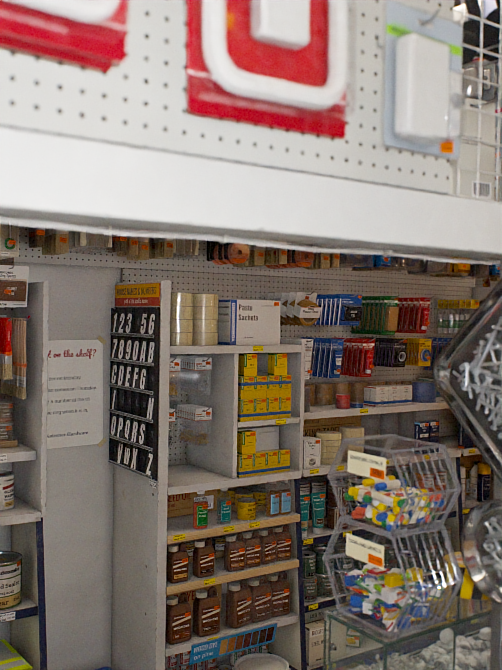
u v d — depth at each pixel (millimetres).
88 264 3036
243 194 948
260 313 3091
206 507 2959
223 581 2993
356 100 1048
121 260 3115
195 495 3180
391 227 1092
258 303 3084
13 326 2734
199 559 2953
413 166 1113
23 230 2886
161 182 884
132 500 2997
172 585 2872
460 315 4008
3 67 779
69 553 3047
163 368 2821
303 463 3237
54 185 813
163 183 886
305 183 1002
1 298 2587
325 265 3355
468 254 1258
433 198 1139
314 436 3542
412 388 3801
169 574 2899
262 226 966
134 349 2946
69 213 832
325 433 3358
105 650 3147
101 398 3104
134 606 2982
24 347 2639
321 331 3718
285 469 3177
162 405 2823
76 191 827
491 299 1316
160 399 2817
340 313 3437
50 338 2978
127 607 3033
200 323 2954
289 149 986
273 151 972
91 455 3088
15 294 2611
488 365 1330
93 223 920
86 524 3084
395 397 3621
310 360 3329
